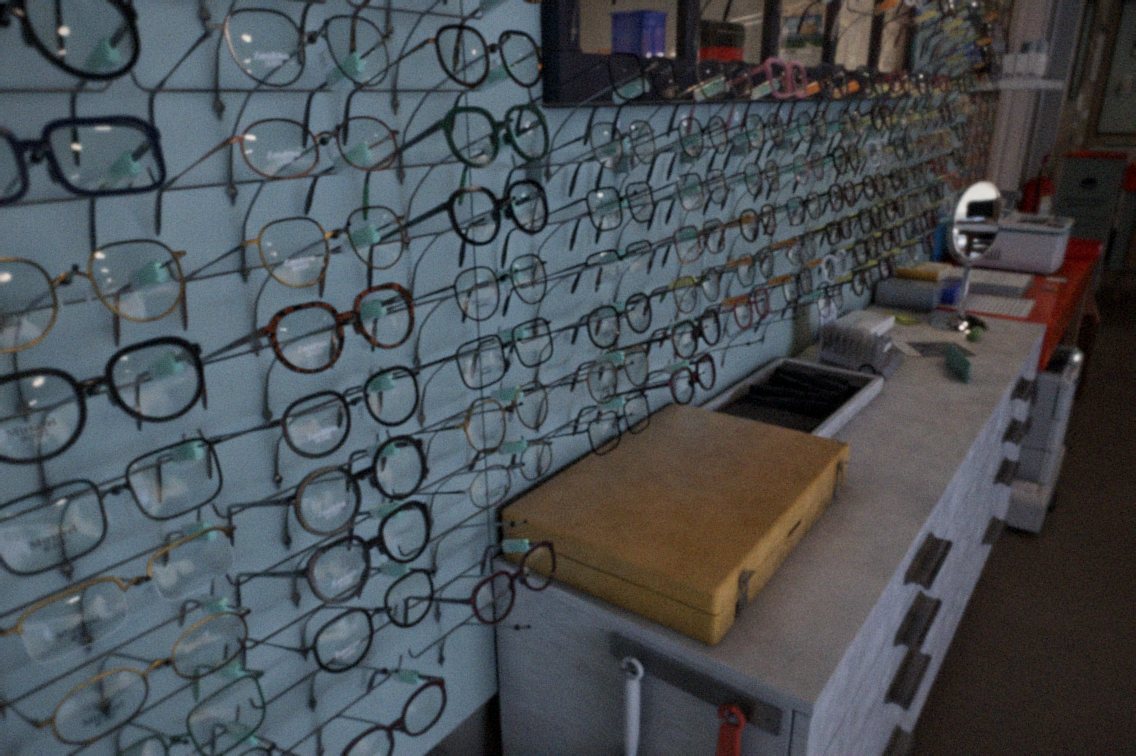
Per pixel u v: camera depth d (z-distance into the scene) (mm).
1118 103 6402
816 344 1821
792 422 1332
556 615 939
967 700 1778
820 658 805
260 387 674
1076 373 2546
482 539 968
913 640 1044
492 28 810
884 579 935
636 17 1176
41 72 500
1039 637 1980
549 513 953
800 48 4628
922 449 1276
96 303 554
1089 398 3522
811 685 768
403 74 730
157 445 611
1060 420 2423
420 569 695
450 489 901
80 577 584
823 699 767
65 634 450
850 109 1726
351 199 711
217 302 627
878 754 1140
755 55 4807
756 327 1508
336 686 818
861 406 1438
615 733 934
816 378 1502
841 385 1484
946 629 1525
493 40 814
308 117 634
